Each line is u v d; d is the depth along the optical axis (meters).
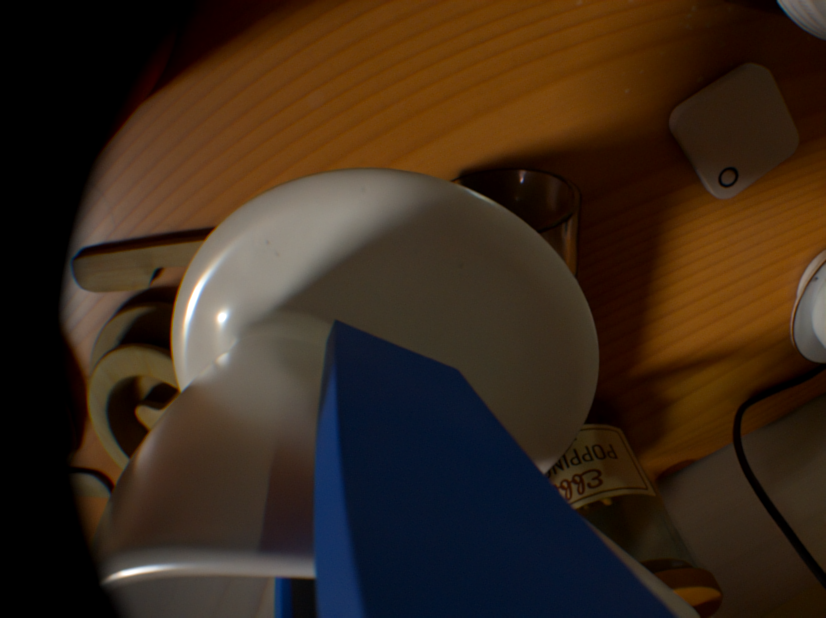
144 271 0.168
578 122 0.240
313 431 0.054
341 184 0.088
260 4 0.135
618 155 0.259
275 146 0.181
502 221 0.106
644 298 0.323
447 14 0.181
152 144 0.142
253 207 0.083
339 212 0.090
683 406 0.399
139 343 0.166
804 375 0.430
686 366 0.373
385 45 0.178
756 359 0.399
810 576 0.364
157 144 0.143
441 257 0.105
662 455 0.426
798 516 0.399
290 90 0.169
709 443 0.441
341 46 0.168
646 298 0.324
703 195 0.293
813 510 0.399
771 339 0.391
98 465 0.204
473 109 0.215
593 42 0.216
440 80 0.200
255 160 0.179
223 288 0.089
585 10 0.204
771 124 0.268
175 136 0.148
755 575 0.375
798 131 0.288
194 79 0.138
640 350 0.348
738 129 0.263
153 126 0.137
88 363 0.172
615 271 0.303
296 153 0.188
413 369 0.057
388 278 0.104
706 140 0.261
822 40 0.253
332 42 0.165
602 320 0.321
